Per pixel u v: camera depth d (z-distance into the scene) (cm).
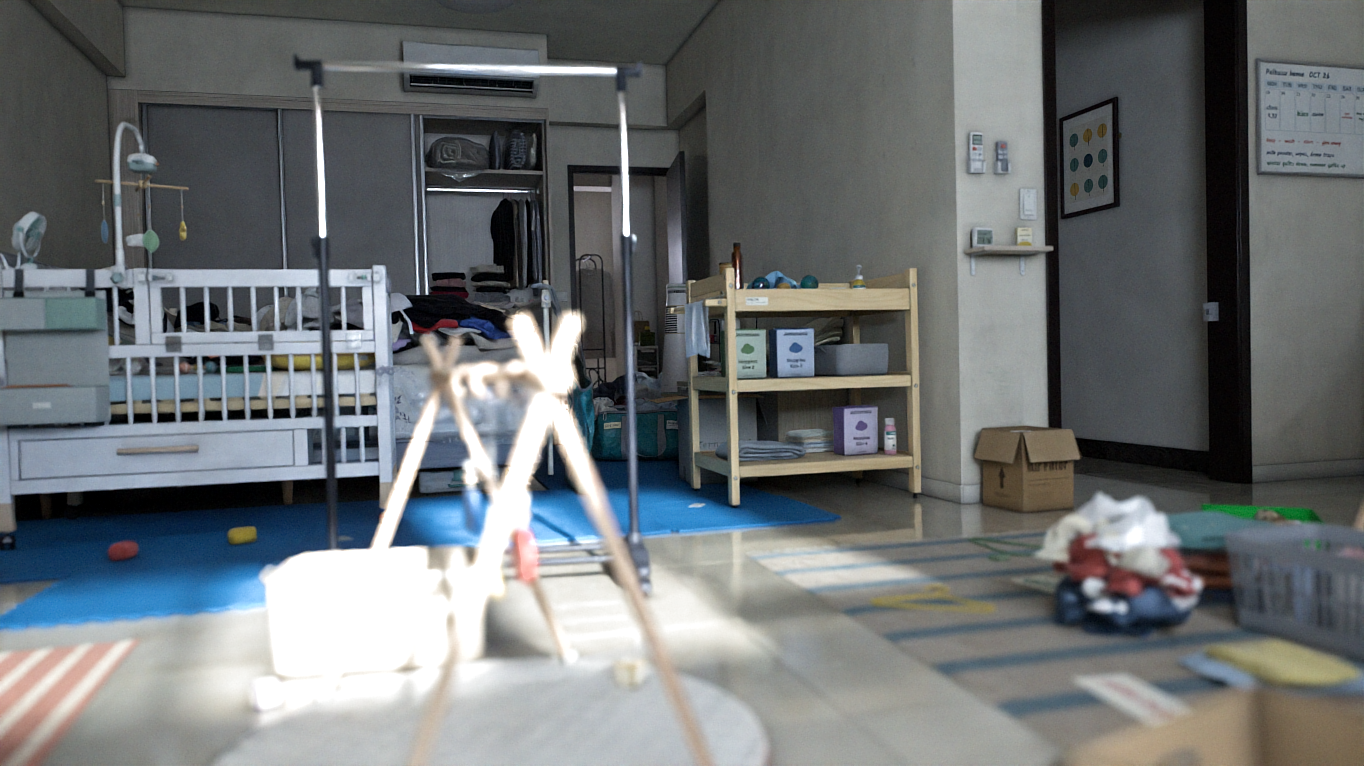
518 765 131.7
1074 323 524.9
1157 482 411.7
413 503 398.8
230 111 642.2
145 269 324.2
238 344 332.4
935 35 375.1
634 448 251.2
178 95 626.0
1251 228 401.7
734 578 250.9
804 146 502.9
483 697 159.1
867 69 431.4
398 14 642.6
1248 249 400.0
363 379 346.0
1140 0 470.4
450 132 728.7
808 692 163.8
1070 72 521.7
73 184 547.5
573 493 417.0
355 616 160.5
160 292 326.0
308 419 338.9
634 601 117.4
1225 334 406.4
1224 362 407.4
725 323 364.7
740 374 379.7
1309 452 412.0
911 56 393.5
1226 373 406.6
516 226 706.6
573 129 761.2
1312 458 412.4
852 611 214.2
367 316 343.6
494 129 723.0
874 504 370.6
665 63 762.7
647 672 169.8
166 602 236.3
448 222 734.5
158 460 326.5
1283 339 407.2
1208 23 410.0
